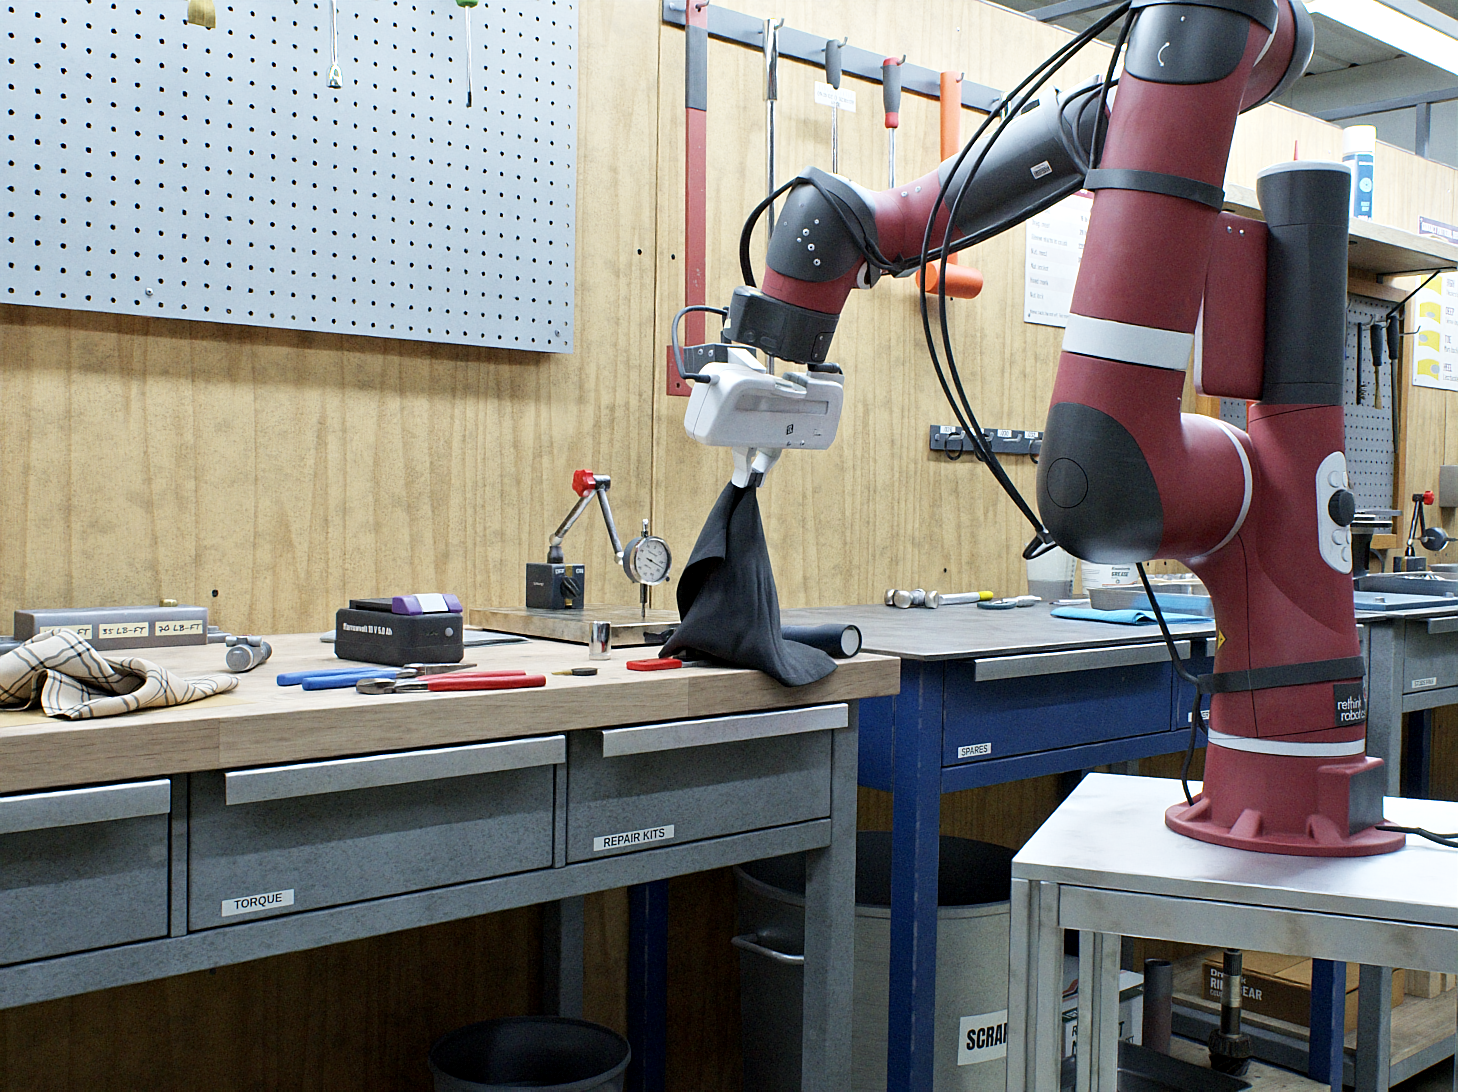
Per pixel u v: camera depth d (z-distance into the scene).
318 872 1.244
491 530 1.977
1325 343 1.377
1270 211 1.392
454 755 1.285
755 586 1.545
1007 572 2.687
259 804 1.208
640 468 2.135
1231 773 1.396
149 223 1.647
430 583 1.920
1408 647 2.528
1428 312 3.728
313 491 1.810
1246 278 1.376
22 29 1.554
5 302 1.554
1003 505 2.671
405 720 1.257
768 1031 1.960
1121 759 2.006
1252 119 3.162
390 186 1.835
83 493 1.635
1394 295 3.538
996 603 2.414
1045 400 2.738
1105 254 1.282
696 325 2.136
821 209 1.473
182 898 1.170
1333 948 1.211
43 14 1.567
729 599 1.528
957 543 2.594
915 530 2.521
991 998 1.893
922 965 1.757
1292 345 1.380
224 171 1.699
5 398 1.579
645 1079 2.119
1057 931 1.289
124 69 1.623
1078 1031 1.691
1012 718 1.849
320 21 1.767
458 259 1.901
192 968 1.177
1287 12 1.320
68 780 1.080
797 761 1.602
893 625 2.060
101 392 1.643
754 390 1.506
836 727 1.589
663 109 2.136
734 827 1.546
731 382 1.484
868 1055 1.877
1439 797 3.886
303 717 1.197
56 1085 1.642
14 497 1.589
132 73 1.628
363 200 1.813
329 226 1.785
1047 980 1.292
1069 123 1.466
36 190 1.591
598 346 2.078
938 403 2.546
